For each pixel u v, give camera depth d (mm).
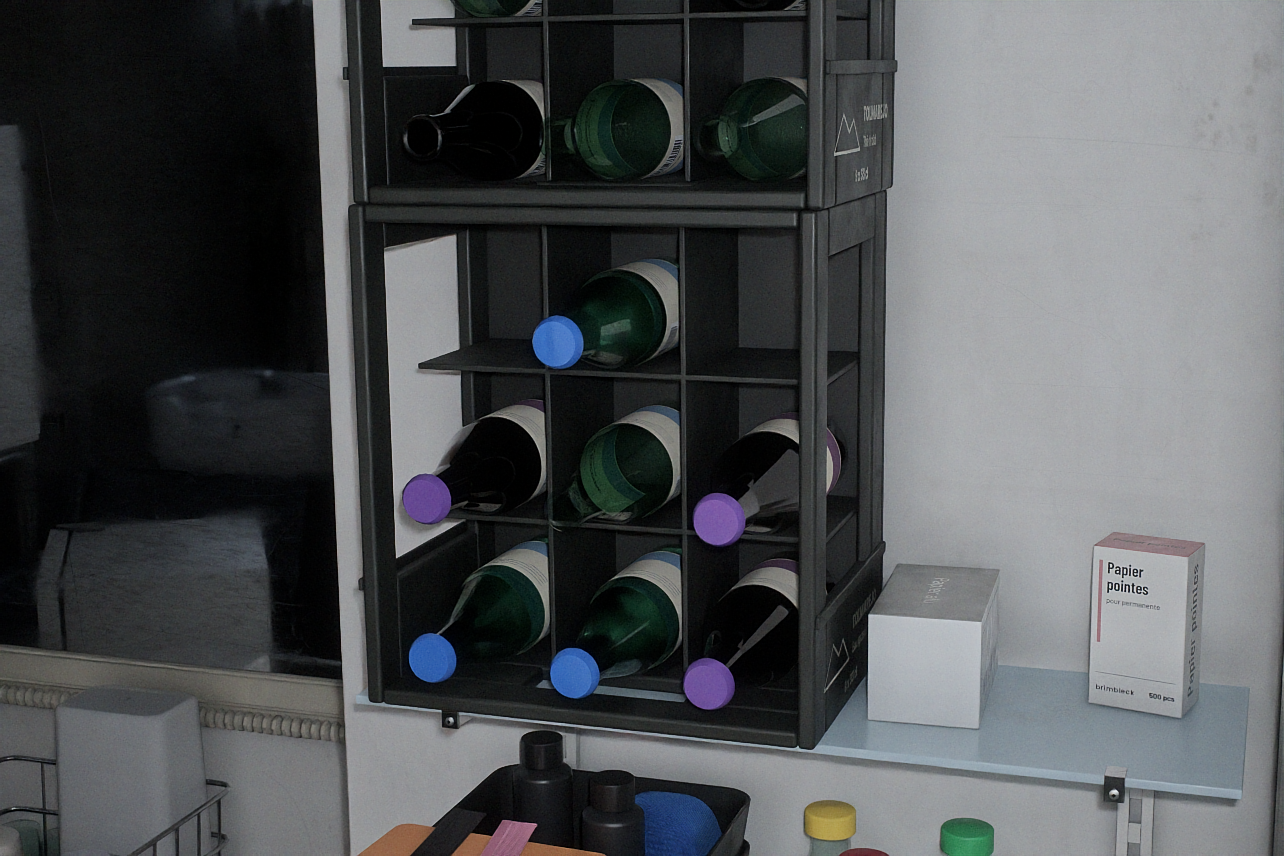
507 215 1127
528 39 1305
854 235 1159
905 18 1238
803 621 1112
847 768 1348
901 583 1231
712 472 1249
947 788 1325
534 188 1120
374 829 1489
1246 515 1224
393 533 1221
